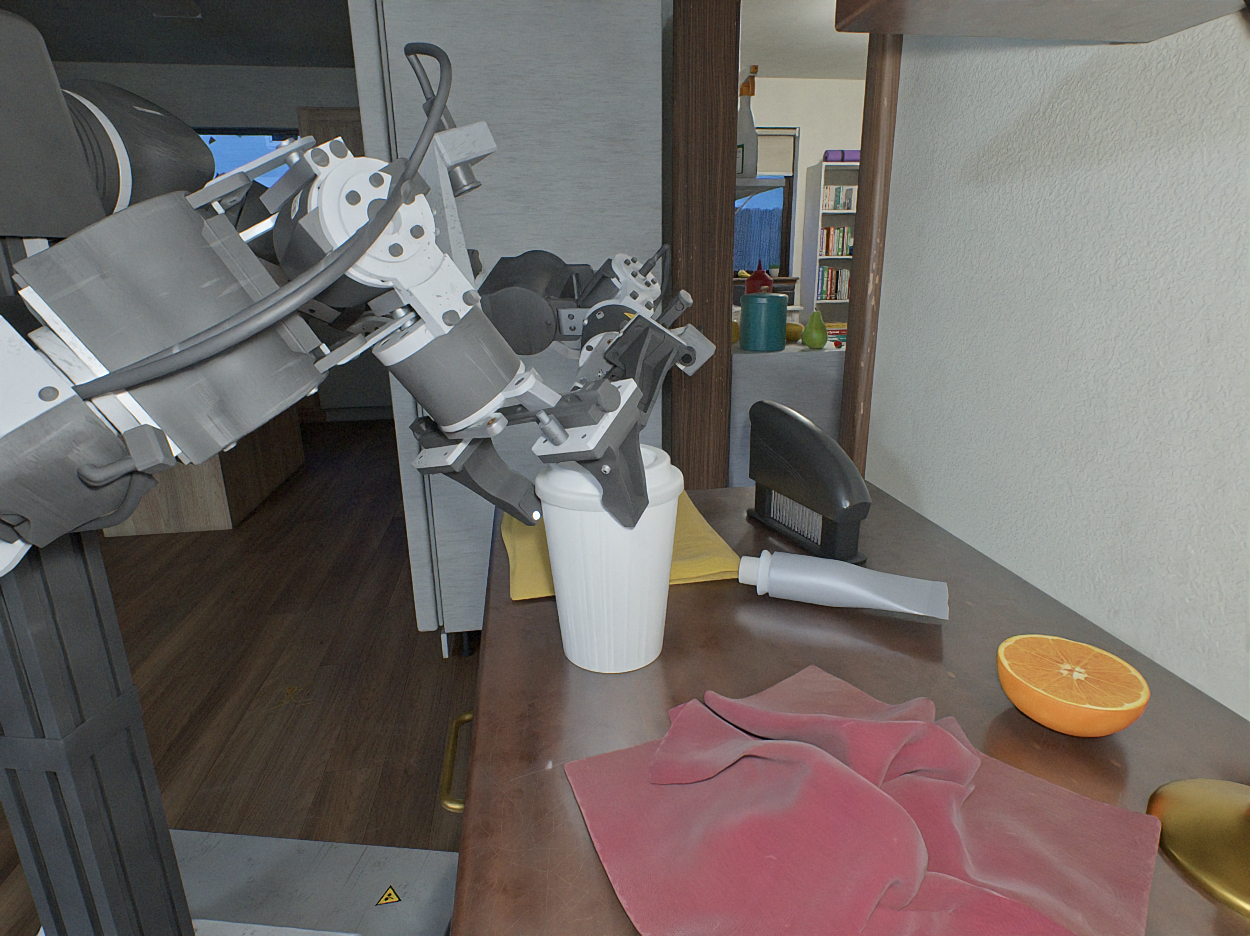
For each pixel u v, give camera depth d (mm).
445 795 483
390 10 1518
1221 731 379
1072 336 506
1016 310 562
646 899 282
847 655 456
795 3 3780
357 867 752
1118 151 459
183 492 2946
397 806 1463
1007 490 585
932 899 264
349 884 732
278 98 4891
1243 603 394
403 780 1536
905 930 253
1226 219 392
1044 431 539
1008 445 581
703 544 611
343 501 3353
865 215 765
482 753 370
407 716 1753
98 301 249
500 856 306
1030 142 537
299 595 2404
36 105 396
